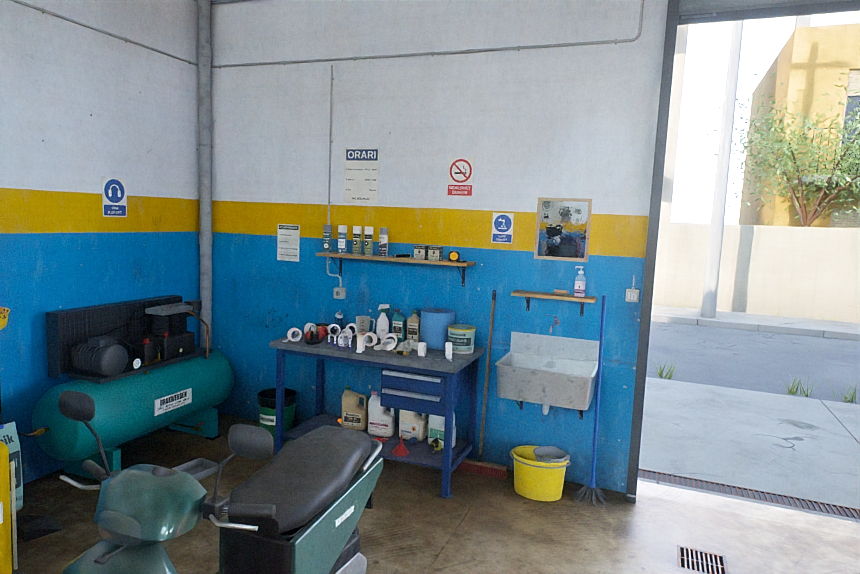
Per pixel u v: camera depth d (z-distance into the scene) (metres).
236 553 2.157
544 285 4.131
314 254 4.780
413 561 3.152
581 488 3.959
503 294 4.243
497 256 4.233
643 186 3.840
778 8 3.385
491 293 4.275
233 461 4.301
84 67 4.004
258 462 4.300
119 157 4.305
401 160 4.431
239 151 4.948
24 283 3.744
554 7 3.936
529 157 4.086
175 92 4.736
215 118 5.004
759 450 4.967
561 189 4.028
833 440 5.292
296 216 4.808
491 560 3.192
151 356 4.121
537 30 3.988
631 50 3.791
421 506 3.748
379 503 3.764
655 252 3.726
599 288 3.999
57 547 3.165
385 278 4.571
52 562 3.034
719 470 4.519
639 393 3.841
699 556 3.329
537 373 3.749
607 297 3.985
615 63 3.832
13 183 3.635
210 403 4.671
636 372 3.835
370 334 4.200
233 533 2.152
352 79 4.514
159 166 4.645
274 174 4.846
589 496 3.986
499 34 4.082
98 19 4.073
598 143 3.915
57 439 3.626
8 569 2.622
